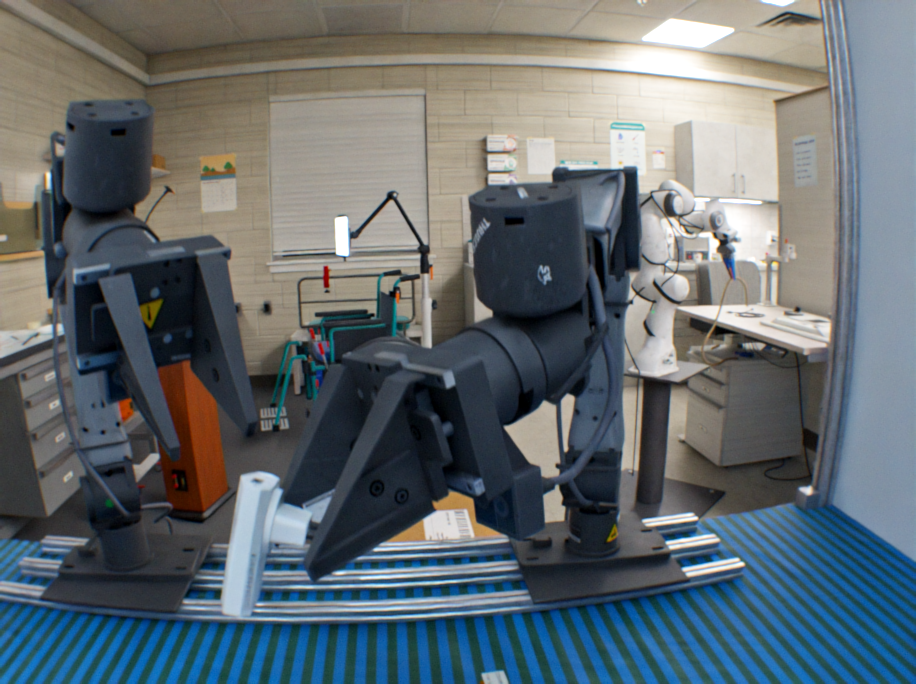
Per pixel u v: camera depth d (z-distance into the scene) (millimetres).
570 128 4626
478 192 348
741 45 4296
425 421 288
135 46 3872
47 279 590
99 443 622
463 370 281
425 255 2756
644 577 665
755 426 2829
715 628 589
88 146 324
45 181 2809
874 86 680
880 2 623
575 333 357
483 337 337
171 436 297
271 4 3483
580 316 364
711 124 4407
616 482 665
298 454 319
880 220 714
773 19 3642
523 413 347
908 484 667
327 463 322
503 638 609
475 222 329
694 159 4443
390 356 306
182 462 2429
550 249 318
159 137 4303
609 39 4473
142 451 3273
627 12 3799
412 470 298
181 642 581
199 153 4365
